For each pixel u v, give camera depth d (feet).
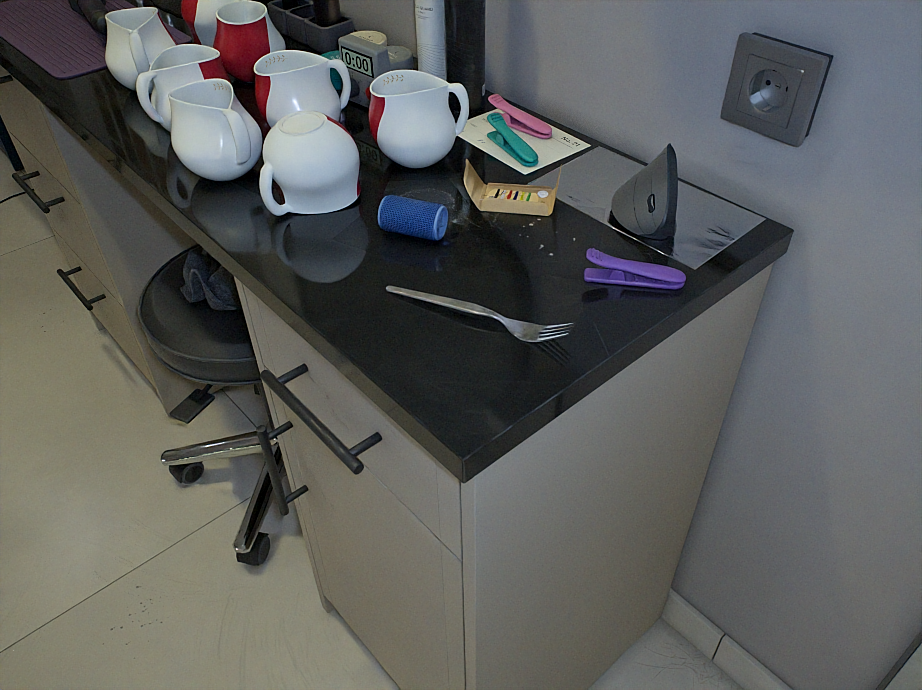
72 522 4.881
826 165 2.408
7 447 5.354
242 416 5.527
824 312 2.655
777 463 3.151
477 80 3.140
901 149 2.217
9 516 4.926
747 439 3.218
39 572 4.621
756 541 3.472
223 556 4.674
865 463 2.817
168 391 5.369
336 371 2.423
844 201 2.417
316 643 4.253
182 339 3.776
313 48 3.740
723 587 3.819
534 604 2.796
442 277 2.381
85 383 5.809
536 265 2.418
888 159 2.257
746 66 2.379
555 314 2.239
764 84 2.420
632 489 2.879
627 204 2.543
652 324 2.198
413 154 2.754
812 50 2.269
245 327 3.804
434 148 2.759
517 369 2.071
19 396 5.720
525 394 2.001
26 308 6.490
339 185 2.576
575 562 2.865
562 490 2.432
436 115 2.735
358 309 2.273
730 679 4.068
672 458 3.011
